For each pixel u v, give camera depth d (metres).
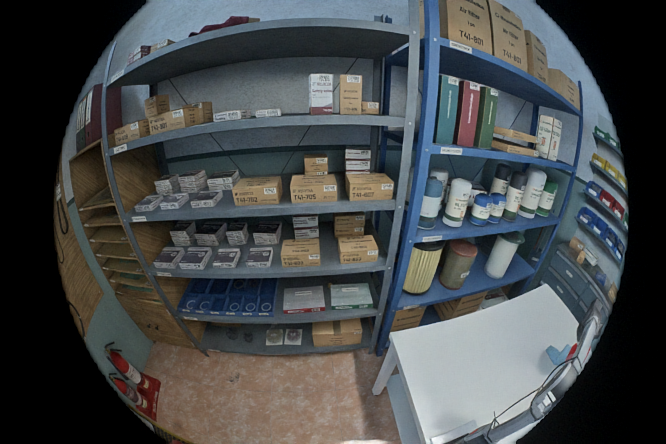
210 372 1.053
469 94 0.613
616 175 0.450
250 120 0.574
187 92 0.815
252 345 1.188
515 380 0.454
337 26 0.477
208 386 0.956
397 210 0.778
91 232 0.689
